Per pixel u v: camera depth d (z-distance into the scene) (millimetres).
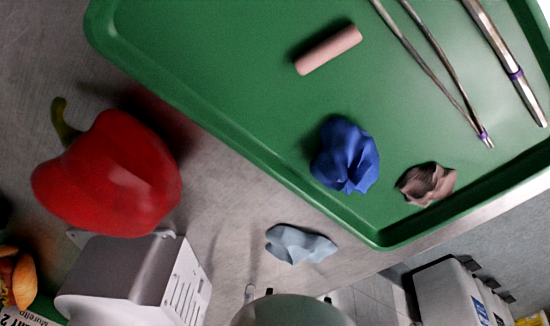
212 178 243
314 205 231
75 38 172
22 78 192
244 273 341
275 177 215
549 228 1578
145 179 178
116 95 198
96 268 267
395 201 242
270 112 195
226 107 195
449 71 163
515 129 188
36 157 243
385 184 230
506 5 140
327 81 179
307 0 150
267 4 152
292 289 358
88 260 277
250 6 154
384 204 245
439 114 187
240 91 187
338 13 153
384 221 259
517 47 154
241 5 154
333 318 144
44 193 162
